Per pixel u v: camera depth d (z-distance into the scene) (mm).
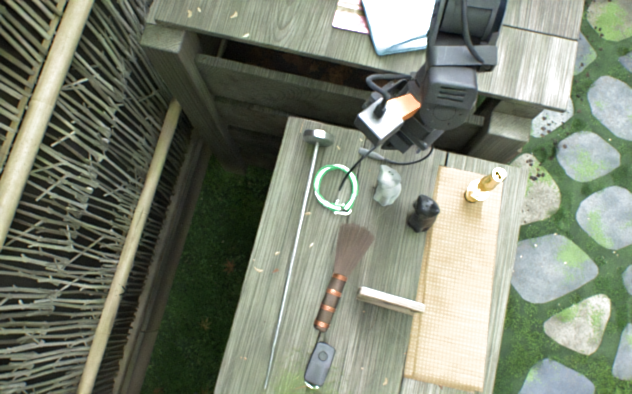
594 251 1598
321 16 852
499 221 857
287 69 1319
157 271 1557
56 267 997
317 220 861
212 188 1652
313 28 848
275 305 832
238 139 1367
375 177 875
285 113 1113
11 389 950
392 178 764
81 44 911
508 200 864
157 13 856
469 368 805
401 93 704
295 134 893
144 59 1150
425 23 820
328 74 1327
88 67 948
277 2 858
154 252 1549
